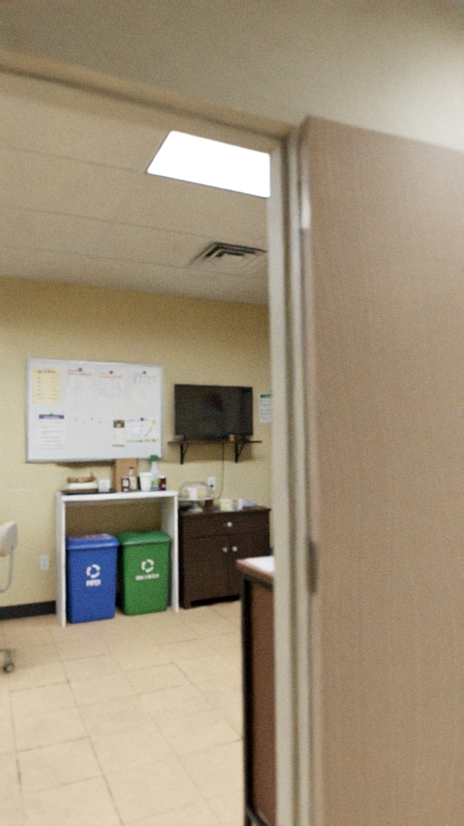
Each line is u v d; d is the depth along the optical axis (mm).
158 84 1074
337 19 1309
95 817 1741
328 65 1285
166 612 4018
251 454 4794
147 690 2711
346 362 1152
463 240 1288
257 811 1771
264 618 1625
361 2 1349
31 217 2976
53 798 1839
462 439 1246
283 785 1186
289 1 1248
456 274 1273
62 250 3497
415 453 1197
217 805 1805
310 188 1152
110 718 2421
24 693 2668
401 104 1382
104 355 4287
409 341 1212
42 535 3997
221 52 1157
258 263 3811
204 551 4142
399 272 1216
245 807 1660
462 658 1207
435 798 1160
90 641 3413
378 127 1341
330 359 1139
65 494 3787
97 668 2988
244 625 1696
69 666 3014
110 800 1833
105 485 4018
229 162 2431
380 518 1155
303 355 1181
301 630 1163
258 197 2778
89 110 1141
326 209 1161
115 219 3026
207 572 4141
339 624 1106
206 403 4487
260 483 4813
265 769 1599
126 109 1117
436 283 1250
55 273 3966
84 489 3860
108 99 1081
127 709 2509
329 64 1287
